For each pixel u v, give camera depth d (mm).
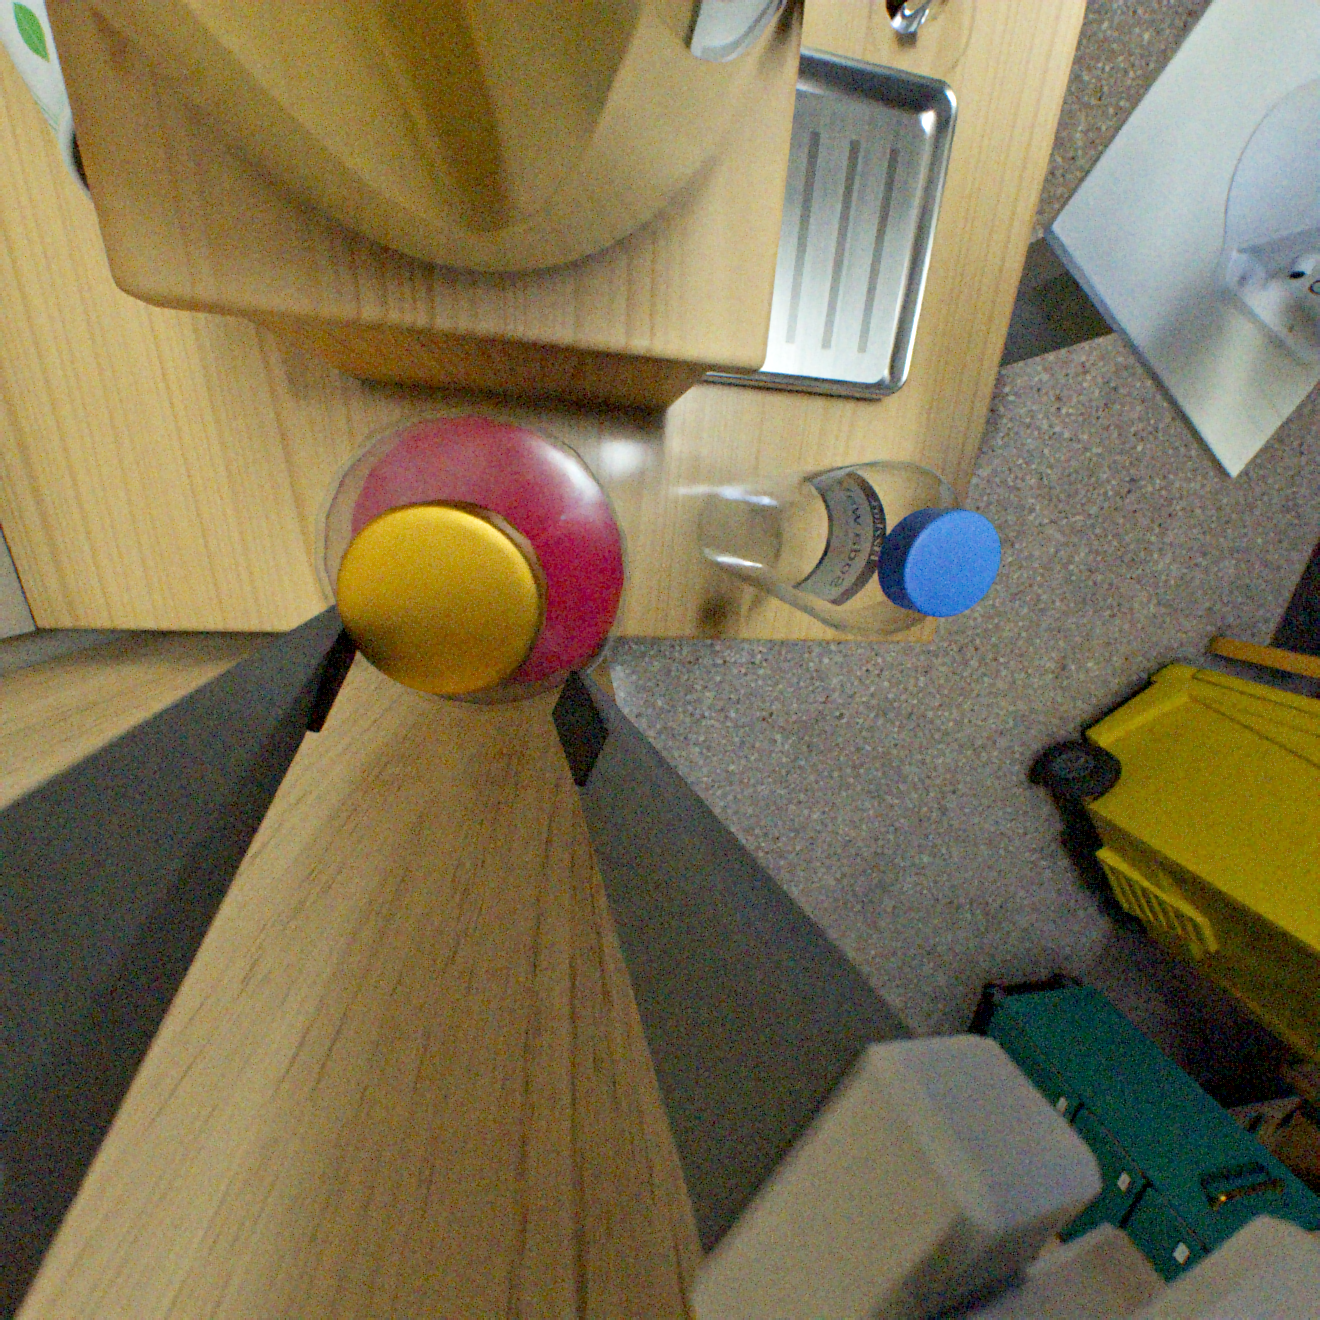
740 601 366
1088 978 2137
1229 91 411
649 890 74
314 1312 73
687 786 86
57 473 276
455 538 80
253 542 302
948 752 1604
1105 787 1493
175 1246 78
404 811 187
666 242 164
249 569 306
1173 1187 1395
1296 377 506
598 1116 98
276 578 311
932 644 1462
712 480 335
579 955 132
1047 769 1615
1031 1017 1854
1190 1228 1324
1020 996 1934
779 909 61
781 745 1489
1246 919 1220
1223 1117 1573
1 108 229
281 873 154
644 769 86
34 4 176
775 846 1612
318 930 135
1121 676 1621
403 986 121
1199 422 504
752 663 1384
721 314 174
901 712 1522
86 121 134
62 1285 74
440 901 147
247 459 288
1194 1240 1307
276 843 166
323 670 78
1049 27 285
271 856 160
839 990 52
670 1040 62
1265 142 416
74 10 127
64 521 283
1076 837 1836
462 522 80
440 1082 102
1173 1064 1721
